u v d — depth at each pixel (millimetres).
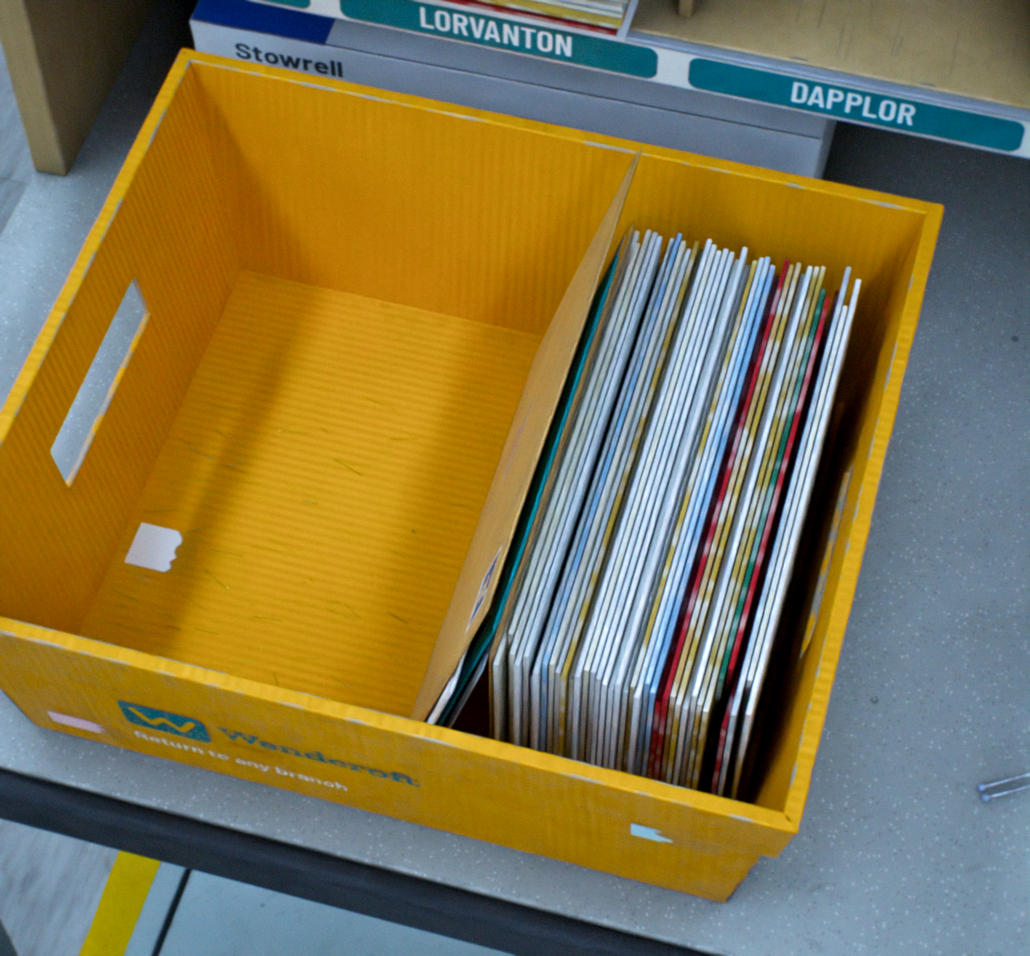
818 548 964
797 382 923
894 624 990
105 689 888
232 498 1024
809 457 908
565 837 896
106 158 1140
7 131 2218
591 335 911
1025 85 921
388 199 1035
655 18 943
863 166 1135
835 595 854
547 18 936
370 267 1071
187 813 942
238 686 833
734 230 992
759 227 987
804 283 950
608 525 889
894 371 911
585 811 858
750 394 923
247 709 847
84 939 1758
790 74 928
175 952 1605
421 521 1017
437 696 874
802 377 924
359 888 925
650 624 866
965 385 1060
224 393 1056
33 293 1093
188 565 1005
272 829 938
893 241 972
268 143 1030
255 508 1021
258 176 1047
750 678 849
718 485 906
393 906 929
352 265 1073
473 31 958
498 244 1037
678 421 919
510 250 1038
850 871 926
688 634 859
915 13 944
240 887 1631
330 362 1066
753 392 928
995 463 1036
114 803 945
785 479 924
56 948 1754
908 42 935
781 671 958
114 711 911
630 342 942
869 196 961
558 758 817
